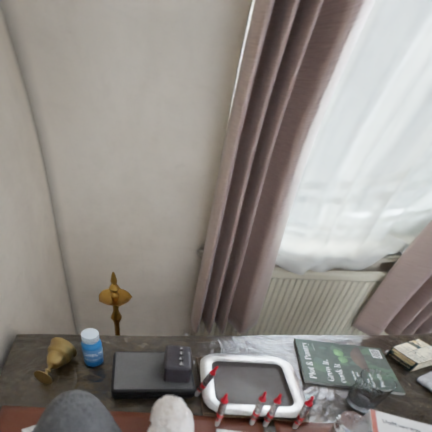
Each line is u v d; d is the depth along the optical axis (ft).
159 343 3.387
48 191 4.482
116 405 2.770
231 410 2.696
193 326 5.551
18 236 3.540
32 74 3.828
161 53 3.684
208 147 4.157
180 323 6.193
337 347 3.418
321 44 3.412
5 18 3.684
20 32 3.704
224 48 3.680
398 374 3.207
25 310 3.799
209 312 5.429
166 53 3.684
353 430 2.181
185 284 5.581
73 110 3.954
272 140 3.588
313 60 3.471
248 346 3.418
